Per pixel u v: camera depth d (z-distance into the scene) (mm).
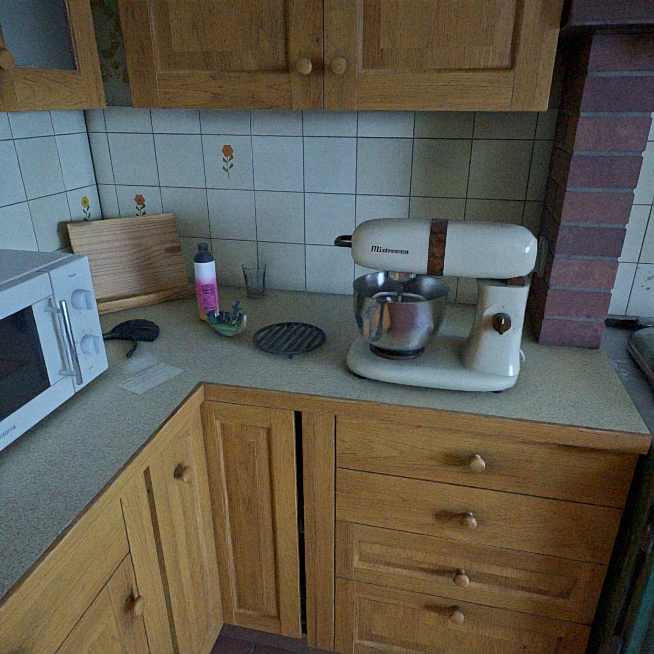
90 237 1520
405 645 1364
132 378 1159
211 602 1378
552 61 1034
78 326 1065
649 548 979
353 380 1153
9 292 890
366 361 1146
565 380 1154
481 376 1086
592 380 1154
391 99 1123
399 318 1067
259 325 1427
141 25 1176
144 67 1210
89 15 1149
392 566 1271
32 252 1084
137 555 994
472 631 1288
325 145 1482
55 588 779
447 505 1156
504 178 1414
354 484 1190
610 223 1178
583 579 1153
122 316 1485
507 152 1388
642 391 1145
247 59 1159
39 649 758
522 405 1061
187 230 1677
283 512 1270
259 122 1498
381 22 1073
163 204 1660
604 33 1048
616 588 1109
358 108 1144
